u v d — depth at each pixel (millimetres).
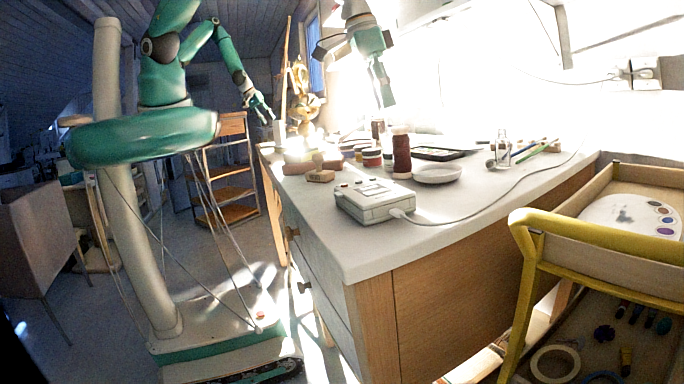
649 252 118
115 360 491
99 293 882
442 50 1059
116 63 567
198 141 605
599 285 201
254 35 3970
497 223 354
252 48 4731
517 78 775
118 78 591
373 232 306
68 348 359
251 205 2698
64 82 3019
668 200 302
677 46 331
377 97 536
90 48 3187
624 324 332
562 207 333
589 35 541
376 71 479
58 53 2327
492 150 690
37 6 1155
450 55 1024
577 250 237
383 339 273
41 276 411
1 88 1132
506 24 772
